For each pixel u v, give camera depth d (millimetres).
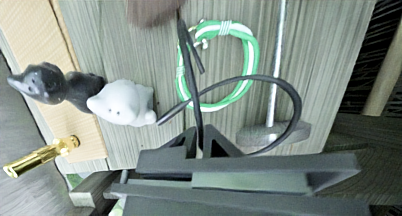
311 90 120
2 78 983
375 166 185
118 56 162
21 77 99
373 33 350
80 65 183
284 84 104
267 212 51
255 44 115
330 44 104
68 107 220
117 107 93
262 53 120
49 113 238
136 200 84
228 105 148
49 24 167
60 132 252
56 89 103
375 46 351
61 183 1435
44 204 1255
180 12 127
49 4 154
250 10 111
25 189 1110
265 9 108
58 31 167
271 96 115
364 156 209
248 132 126
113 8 142
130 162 232
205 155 93
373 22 349
